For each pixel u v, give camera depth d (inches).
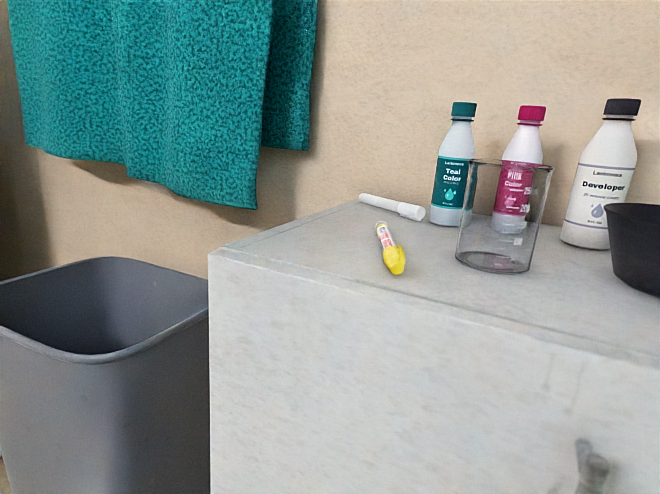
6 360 26.74
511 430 11.46
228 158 26.87
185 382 29.51
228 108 25.73
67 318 36.45
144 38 27.85
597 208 18.23
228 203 27.93
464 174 20.33
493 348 11.14
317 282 13.15
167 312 37.23
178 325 27.14
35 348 24.08
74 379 24.10
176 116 27.23
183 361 28.75
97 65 31.62
